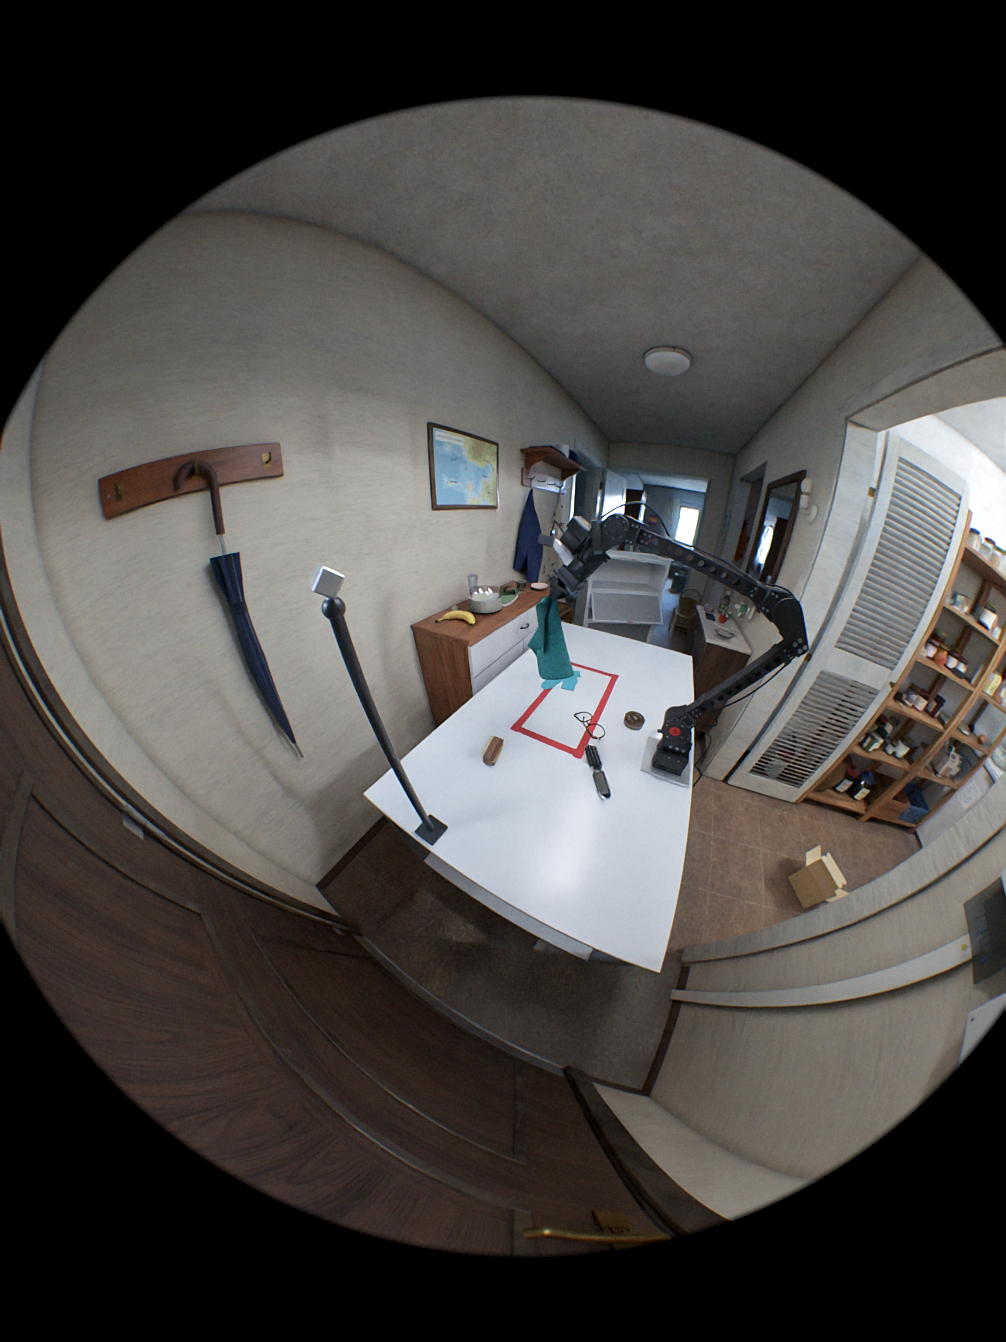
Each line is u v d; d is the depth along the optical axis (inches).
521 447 51.99
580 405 68.60
